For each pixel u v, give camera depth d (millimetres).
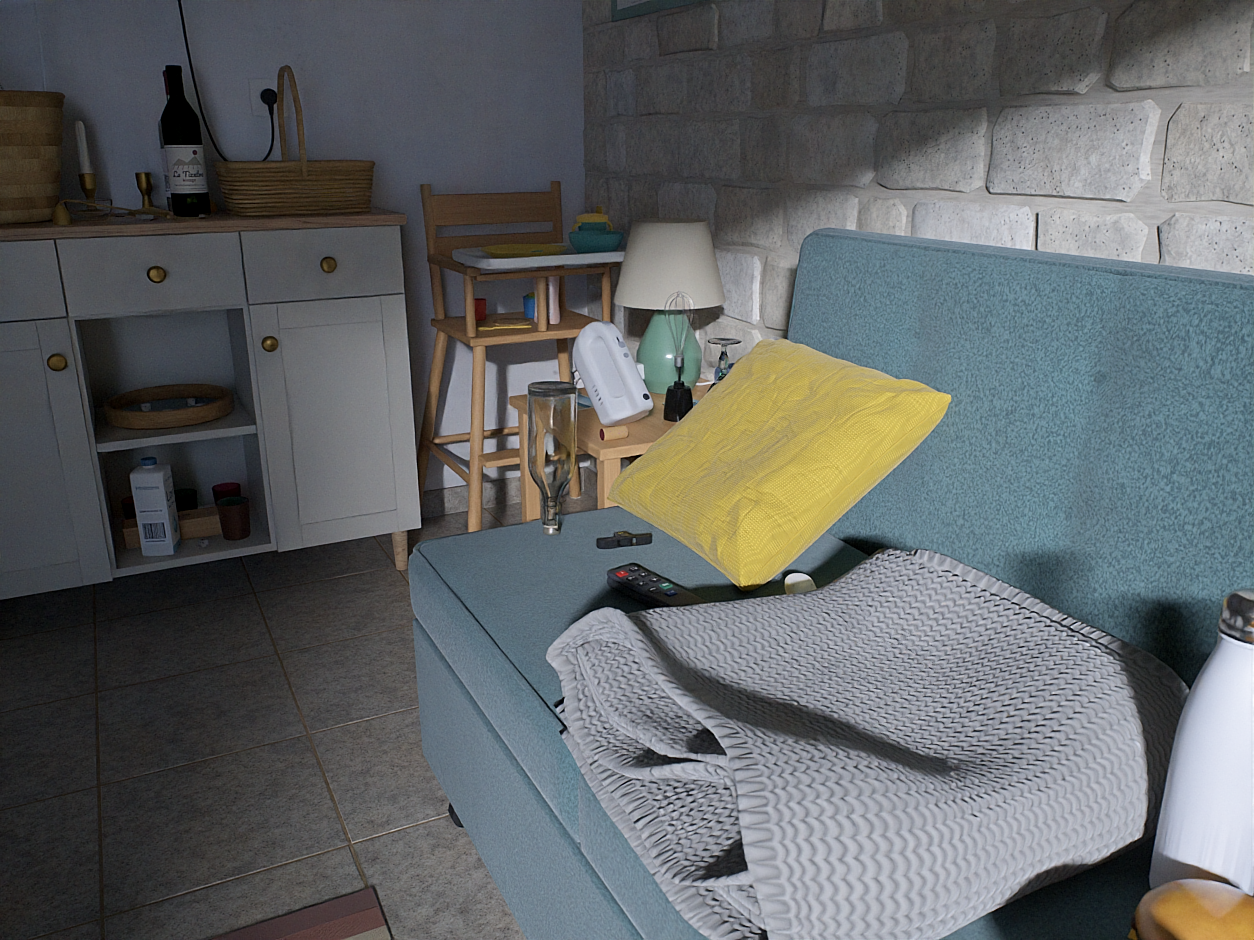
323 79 2431
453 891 1426
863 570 1148
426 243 2649
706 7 2131
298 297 2163
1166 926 687
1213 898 693
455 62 2558
